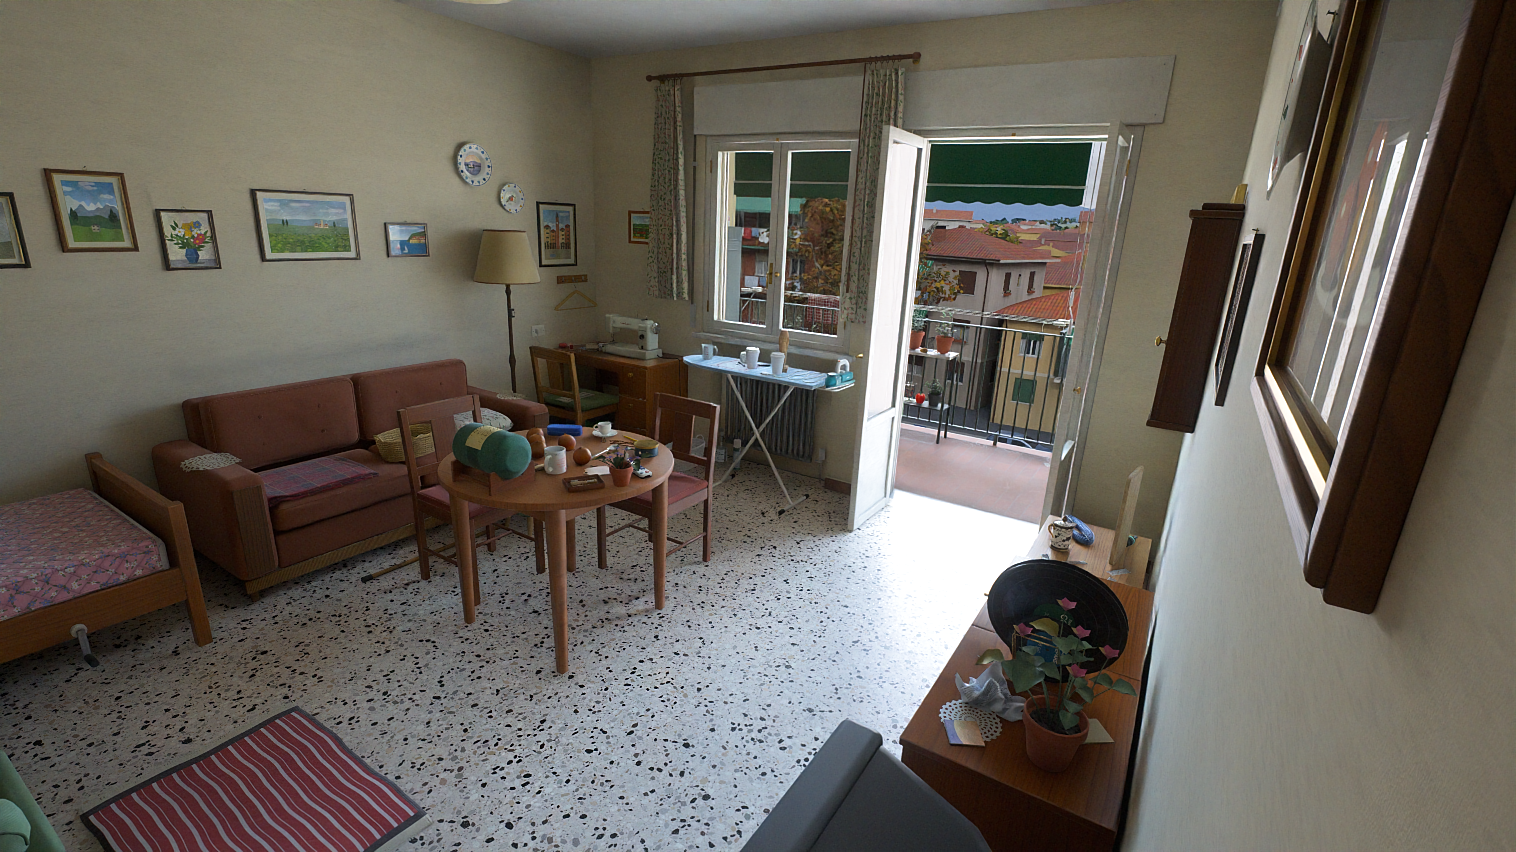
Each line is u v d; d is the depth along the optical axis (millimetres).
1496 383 192
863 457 4000
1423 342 224
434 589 3260
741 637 3006
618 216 5213
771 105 4302
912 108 3849
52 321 2887
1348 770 237
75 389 2992
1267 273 946
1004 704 1481
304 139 3563
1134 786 1247
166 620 2907
